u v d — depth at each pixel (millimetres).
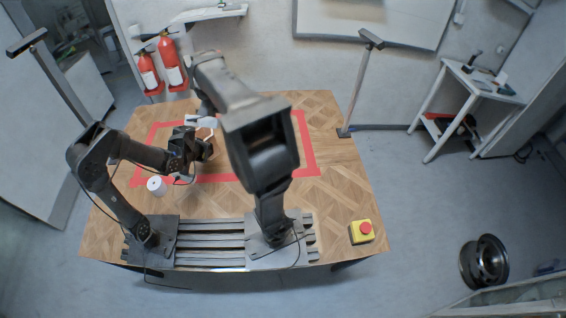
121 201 401
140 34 1027
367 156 1743
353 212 693
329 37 1153
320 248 619
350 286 1110
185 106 1058
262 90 1532
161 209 689
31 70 854
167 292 1055
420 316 931
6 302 676
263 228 408
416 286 1061
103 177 335
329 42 1231
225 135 231
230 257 562
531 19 760
